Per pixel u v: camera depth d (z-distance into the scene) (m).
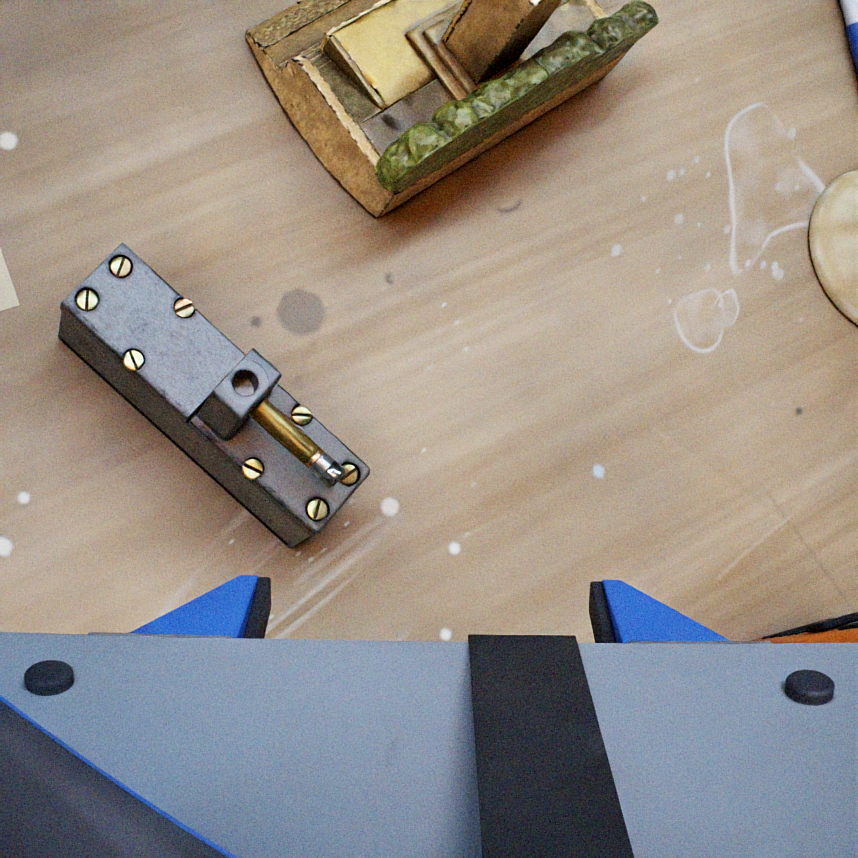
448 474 0.563
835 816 0.147
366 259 0.571
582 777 0.143
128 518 0.523
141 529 0.523
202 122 0.562
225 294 0.551
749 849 0.142
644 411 0.594
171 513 0.528
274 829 0.145
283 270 0.560
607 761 0.147
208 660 0.177
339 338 0.561
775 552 0.599
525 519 0.569
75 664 0.175
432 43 0.561
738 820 0.147
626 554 0.578
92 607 0.512
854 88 0.662
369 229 0.574
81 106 0.549
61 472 0.519
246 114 0.569
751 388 0.611
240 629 0.209
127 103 0.555
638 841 0.144
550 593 0.565
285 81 0.564
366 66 0.557
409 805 0.149
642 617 0.215
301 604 0.535
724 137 0.634
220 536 0.531
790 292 0.627
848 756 0.158
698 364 0.606
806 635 0.525
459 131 0.519
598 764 0.146
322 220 0.569
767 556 0.597
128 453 0.528
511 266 0.589
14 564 0.507
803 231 0.636
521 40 0.539
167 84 0.561
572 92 0.602
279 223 0.563
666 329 0.605
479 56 0.546
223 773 0.154
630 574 0.577
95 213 0.542
